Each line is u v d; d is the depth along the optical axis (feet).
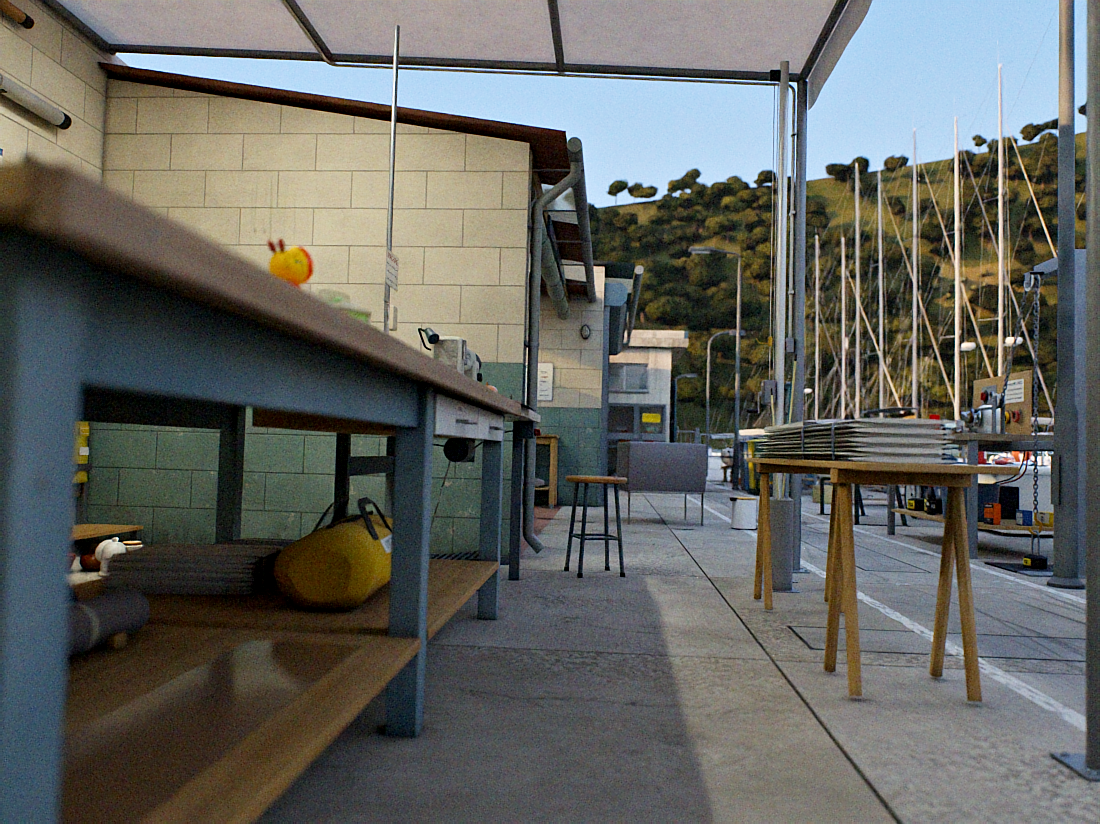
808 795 5.101
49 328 1.962
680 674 7.822
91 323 2.225
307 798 4.854
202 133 16.544
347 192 16.268
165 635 5.778
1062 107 14.468
